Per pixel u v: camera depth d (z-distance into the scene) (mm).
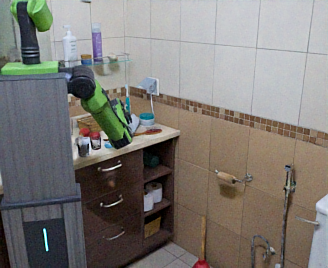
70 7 2086
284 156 1759
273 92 1725
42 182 1216
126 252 2206
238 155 1963
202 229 2142
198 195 2264
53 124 1163
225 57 1881
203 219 2118
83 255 1327
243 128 1899
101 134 2176
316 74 1556
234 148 1972
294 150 1715
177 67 2147
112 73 2401
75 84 1304
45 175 1211
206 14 1907
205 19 1919
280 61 1664
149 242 2374
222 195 2115
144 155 2370
